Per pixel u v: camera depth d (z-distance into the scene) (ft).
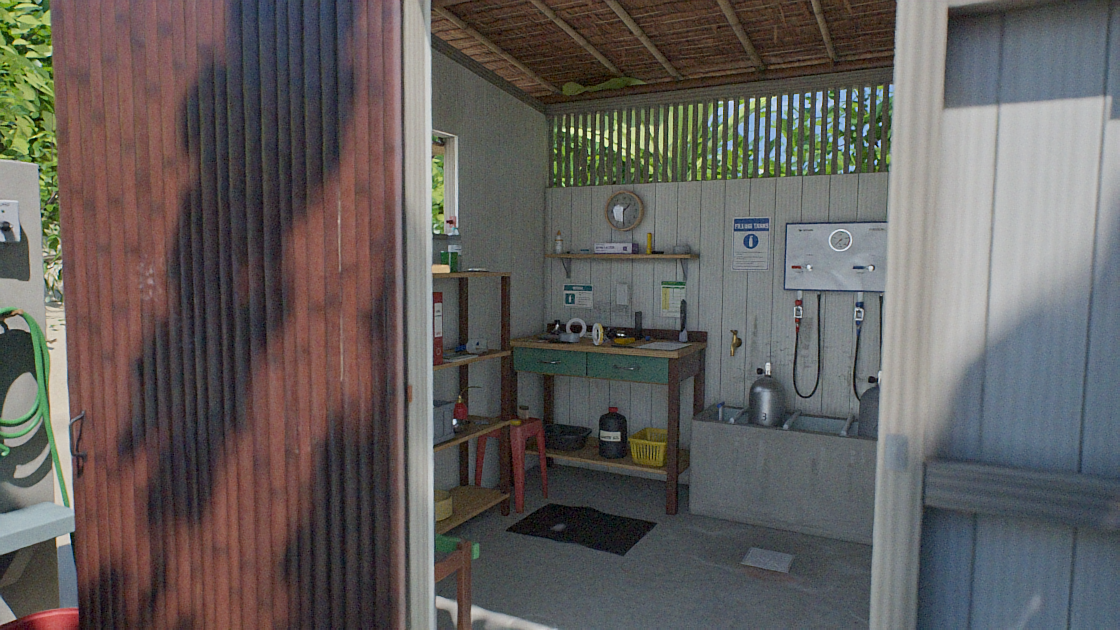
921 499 3.812
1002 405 3.798
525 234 14.033
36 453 7.630
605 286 14.188
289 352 5.521
